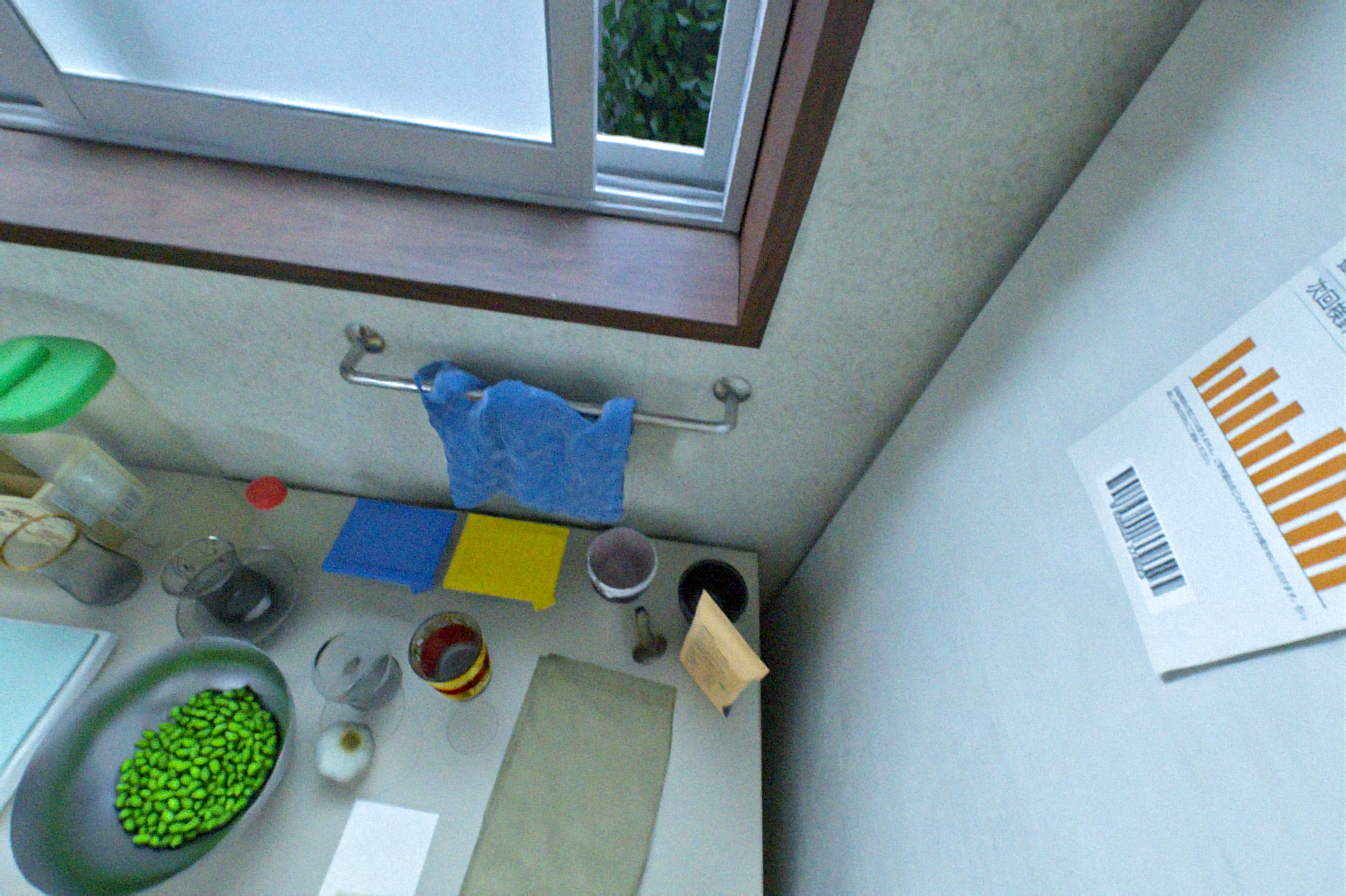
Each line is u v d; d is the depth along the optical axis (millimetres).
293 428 571
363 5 368
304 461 622
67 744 439
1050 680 249
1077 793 226
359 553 562
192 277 421
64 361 421
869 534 465
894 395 443
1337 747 148
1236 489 180
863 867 395
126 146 457
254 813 424
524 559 574
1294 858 153
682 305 399
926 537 372
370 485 650
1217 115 207
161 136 455
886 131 290
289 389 520
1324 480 157
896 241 338
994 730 280
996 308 329
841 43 254
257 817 467
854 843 414
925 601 362
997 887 263
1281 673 162
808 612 593
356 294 418
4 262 429
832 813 461
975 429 333
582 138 415
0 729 464
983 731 288
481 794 492
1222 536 183
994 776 276
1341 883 143
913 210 322
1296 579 160
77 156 442
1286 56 185
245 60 402
